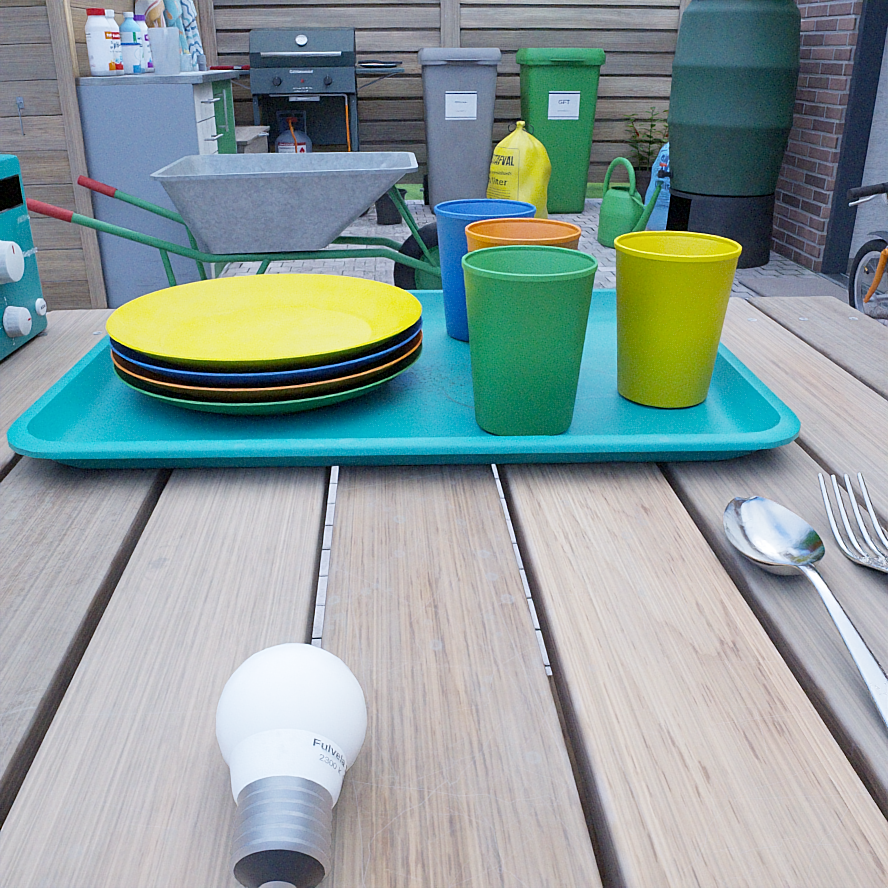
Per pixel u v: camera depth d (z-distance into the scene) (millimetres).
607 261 4240
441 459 456
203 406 486
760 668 311
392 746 277
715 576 366
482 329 466
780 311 740
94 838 243
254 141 4503
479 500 429
